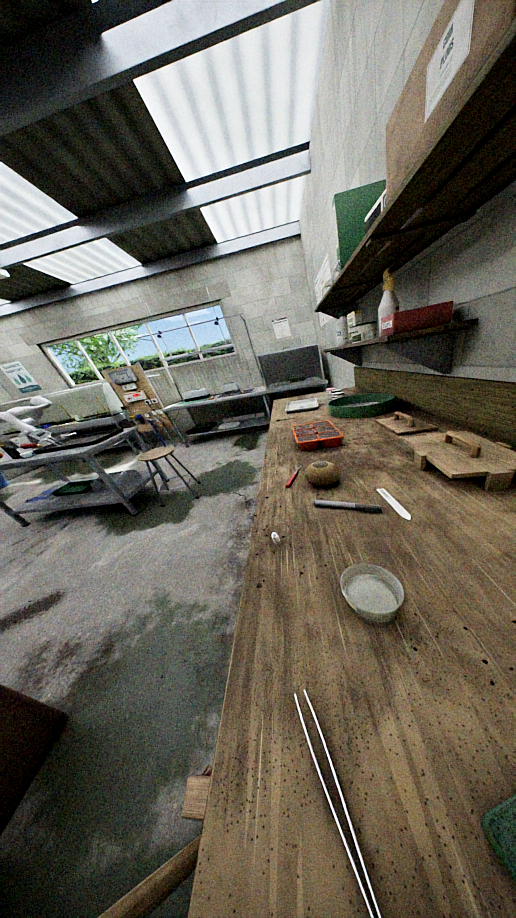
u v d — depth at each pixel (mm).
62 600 1315
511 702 211
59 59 1029
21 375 3940
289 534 463
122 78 1061
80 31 988
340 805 179
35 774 707
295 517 508
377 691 234
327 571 370
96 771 695
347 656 264
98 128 1415
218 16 951
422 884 148
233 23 959
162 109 1365
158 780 658
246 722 230
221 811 186
